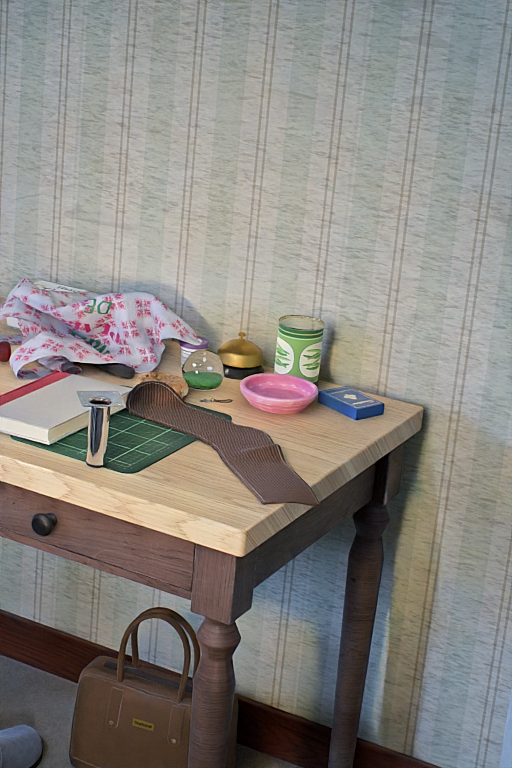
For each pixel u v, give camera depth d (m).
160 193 2.830
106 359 2.682
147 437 2.431
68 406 2.448
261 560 2.330
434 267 2.621
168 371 2.721
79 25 2.820
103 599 3.127
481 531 2.704
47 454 2.342
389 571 2.808
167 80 2.766
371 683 2.885
